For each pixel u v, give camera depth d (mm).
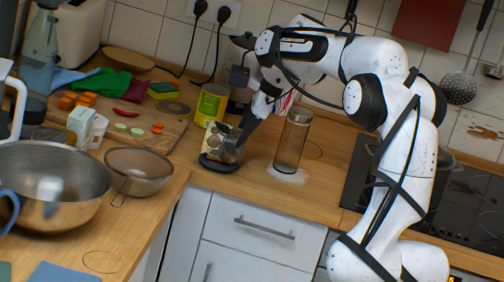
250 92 2968
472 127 3069
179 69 3157
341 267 2035
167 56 3163
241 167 2678
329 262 2061
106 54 3007
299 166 2772
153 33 3145
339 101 3116
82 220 2123
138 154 2476
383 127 2076
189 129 2809
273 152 2811
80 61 2956
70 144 2396
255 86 2582
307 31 2487
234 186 2593
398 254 2062
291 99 3042
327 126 3074
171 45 3148
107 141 2619
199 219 2669
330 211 2579
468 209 2784
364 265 2032
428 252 2093
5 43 2459
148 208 2364
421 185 2036
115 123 2683
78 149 2270
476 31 2968
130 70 3083
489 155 3092
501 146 3075
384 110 2049
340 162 2863
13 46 2946
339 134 3042
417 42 2937
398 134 2036
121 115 2736
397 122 2034
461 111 3059
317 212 2578
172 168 2414
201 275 2725
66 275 2028
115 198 2367
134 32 3154
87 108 2496
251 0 3054
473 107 3048
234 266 2698
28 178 2263
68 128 2446
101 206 2319
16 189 2240
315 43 2272
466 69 2942
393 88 2077
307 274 2668
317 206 2586
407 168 1996
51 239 2145
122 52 3060
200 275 2725
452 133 3088
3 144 2207
